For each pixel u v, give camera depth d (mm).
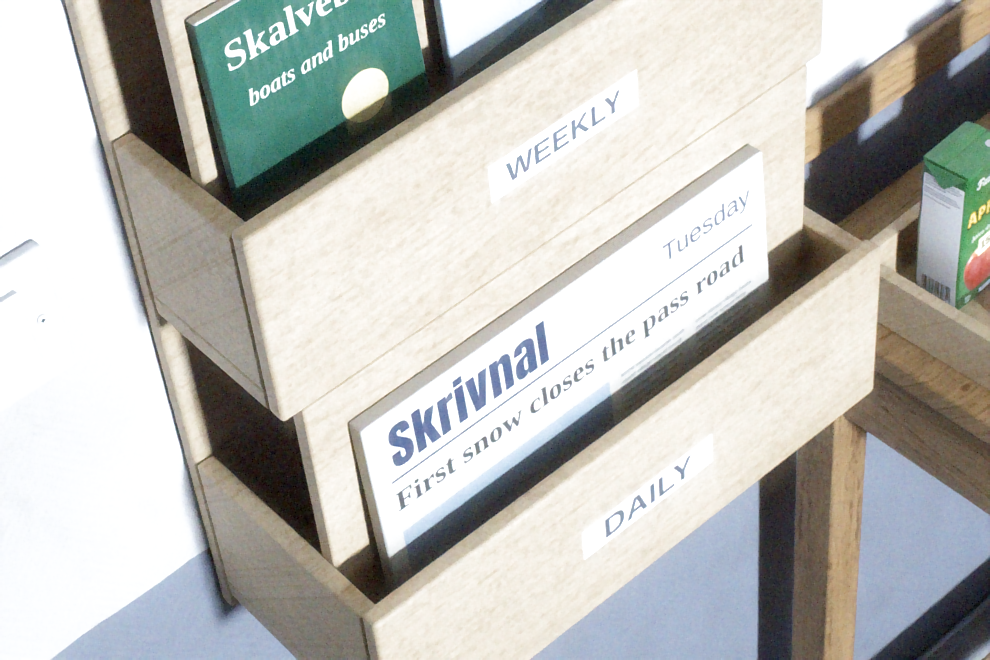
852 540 1609
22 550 1142
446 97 998
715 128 1139
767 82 1148
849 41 1416
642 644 1649
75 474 1139
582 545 1164
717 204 1153
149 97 1021
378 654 1090
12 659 1180
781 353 1200
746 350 1174
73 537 1163
